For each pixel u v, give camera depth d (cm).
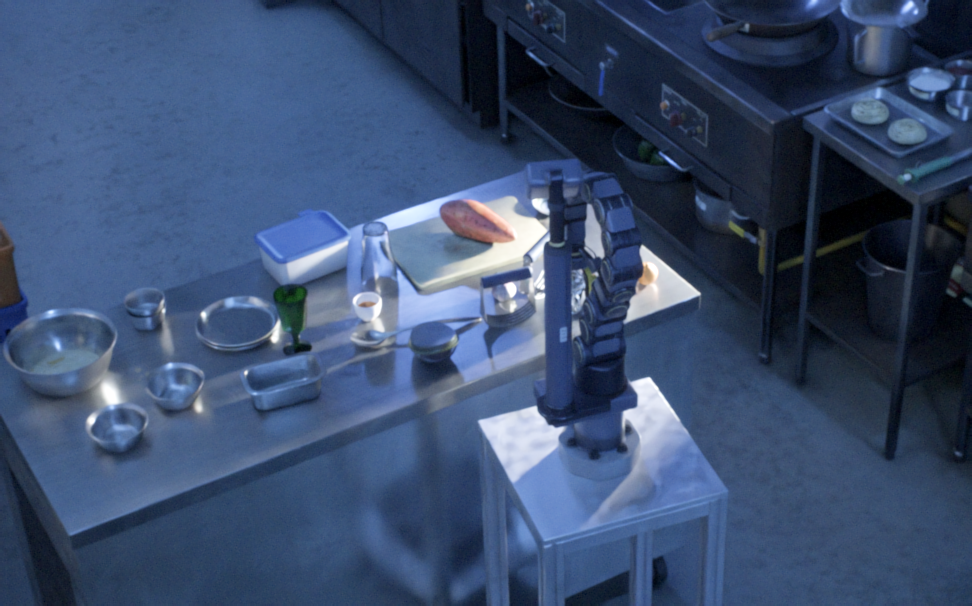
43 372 387.7
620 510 349.1
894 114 472.5
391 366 387.2
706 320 550.6
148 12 734.1
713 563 364.3
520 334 395.2
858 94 476.2
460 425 388.7
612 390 347.6
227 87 680.5
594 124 612.2
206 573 371.9
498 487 379.7
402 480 388.0
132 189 622.7
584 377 346.5
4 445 393.3
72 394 380.8
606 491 353.7
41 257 589.7
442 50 637.6
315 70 689.6
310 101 669.9
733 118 496.7
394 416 375.7
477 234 419.6
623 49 537.7
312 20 724.2
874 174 453.9
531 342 392.7
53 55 705.6
